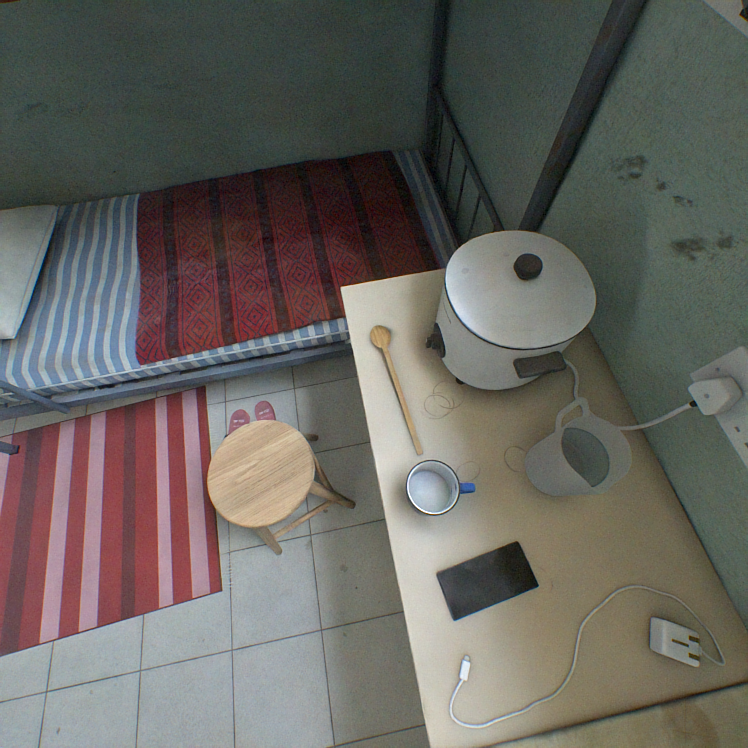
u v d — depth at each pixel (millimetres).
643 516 629
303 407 1536
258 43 1181
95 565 1308
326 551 1306
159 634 1220
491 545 619
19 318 1136
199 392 1574
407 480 590
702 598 578
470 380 699
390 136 1534
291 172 1459
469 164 1162
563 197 796
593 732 508
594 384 732
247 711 1129
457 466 675
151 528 1353
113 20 1070
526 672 547
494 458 679
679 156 526
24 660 1204
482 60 1028
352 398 1545
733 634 557
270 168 1479
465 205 1355
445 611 582
